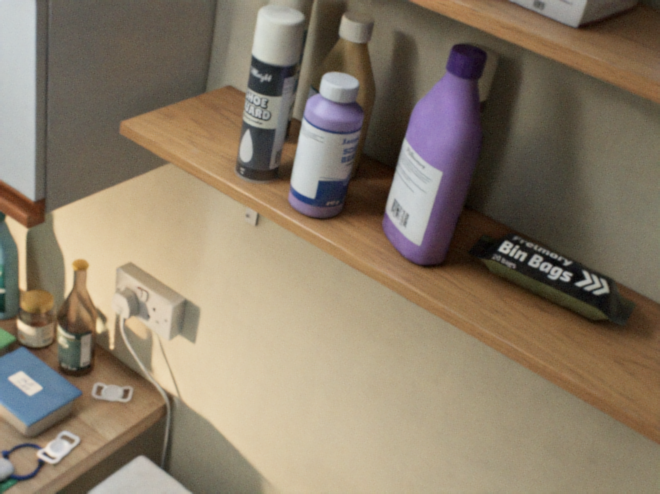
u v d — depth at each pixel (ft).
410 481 4.677
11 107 3.741
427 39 3.664
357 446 4.821
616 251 3.513
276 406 5.102
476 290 3.312
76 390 5.334
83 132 3.932
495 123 3.621
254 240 4.707
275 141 3.566
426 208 3.234
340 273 4.429
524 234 3.730
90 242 5.591
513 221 3.738
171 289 5.265
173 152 3.742
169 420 5.697
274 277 4.720
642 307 3.427
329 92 3.263
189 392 5.553
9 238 5.703
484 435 4.262
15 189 3.953
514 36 2.661
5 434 5.188
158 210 5.084
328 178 3.404
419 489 4.659
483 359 4.098
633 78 2.498
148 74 4.100
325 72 3.608
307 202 3.471
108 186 4.242
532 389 3.997
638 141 3.301
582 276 3.222
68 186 4.017
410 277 3.302
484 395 4.172
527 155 3.589
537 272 3.268
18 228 6.025
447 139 3.083
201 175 3.689
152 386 5.728
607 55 2.568
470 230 3.663
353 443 4.831
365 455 4.809
